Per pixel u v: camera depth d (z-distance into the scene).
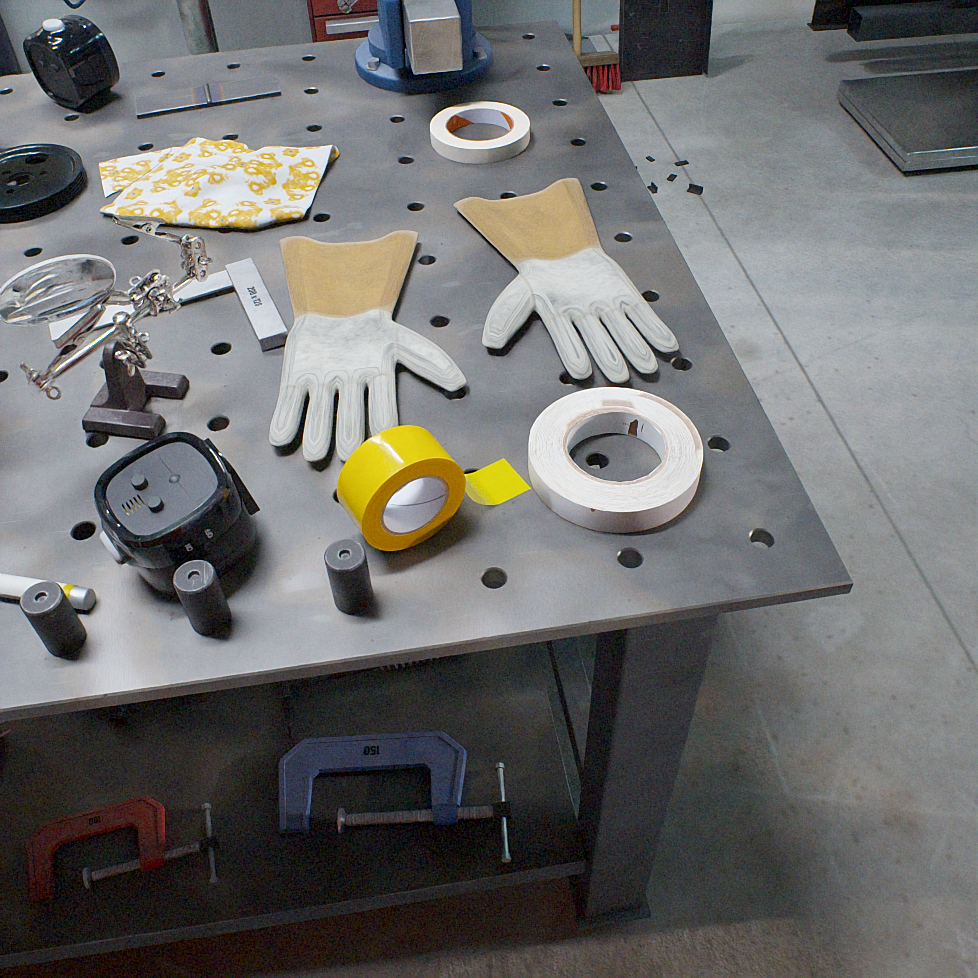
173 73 1.271
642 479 0.722
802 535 0.713
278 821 1.224
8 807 1.262
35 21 2.992
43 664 0.653
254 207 1.008
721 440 0.788
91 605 0.683
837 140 2.794
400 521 0.707
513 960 1.310
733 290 2.315
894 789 1.460
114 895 1.181
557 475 0.727
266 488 0.759
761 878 1.376
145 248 0.991
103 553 0.718
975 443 1.951
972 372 2.097
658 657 0.831
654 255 0.958
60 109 1.212
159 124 1.174
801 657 1.623
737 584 0.684
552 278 0.913
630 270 0.942
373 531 0.679
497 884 1.209
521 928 1.339
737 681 1.596
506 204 1.021
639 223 0.997
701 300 0.907
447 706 1.350
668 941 1.321
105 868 1.189
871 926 1.325
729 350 0.857
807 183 2.636
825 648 1.634
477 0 3.174
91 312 0.652
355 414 0.785
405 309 0.909
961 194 2.585
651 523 0.717
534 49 1.289
